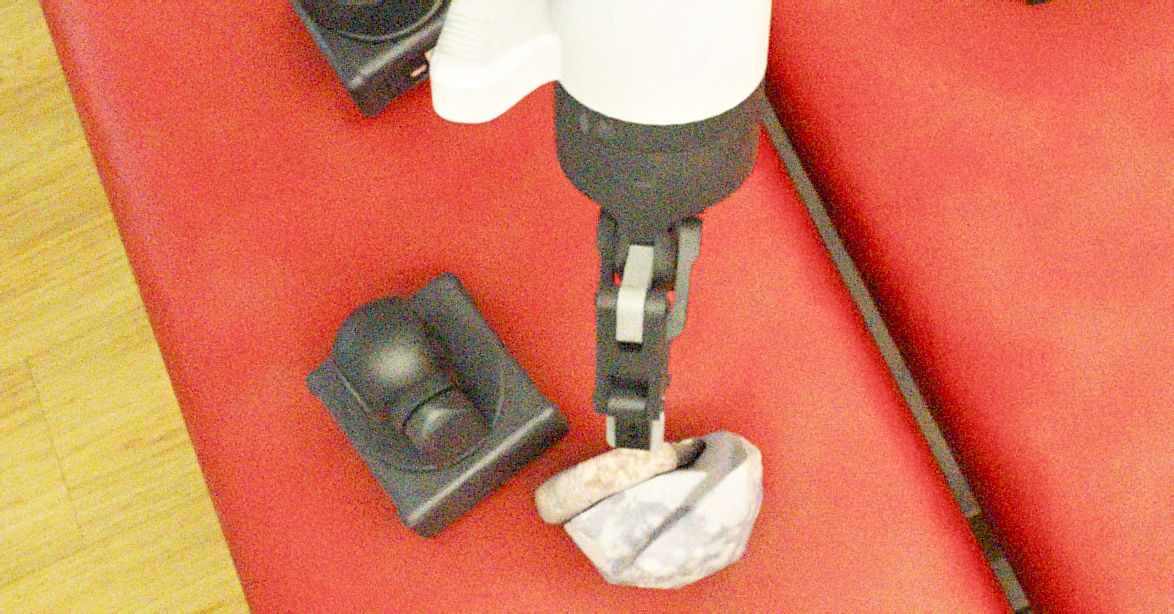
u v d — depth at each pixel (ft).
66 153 5.523
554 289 2.831
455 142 2.943
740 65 1.846
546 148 2.918
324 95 3.010
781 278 2.805
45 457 5.202
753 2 1.811
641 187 1.932
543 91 2.954
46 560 5.098
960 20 2.874
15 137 5.571
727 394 2.736
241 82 3.049
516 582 2.690
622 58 1.807
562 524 2.707
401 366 2.394
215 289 2.942
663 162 1.902
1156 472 2.598
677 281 2.070
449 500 2.623
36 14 5.708
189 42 3.095
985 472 2.725
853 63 2.895
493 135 2.938
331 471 2.800
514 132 2.935
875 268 2.865
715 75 1.830
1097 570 2.590
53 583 5.072
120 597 5.026
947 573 2.628
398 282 2.878
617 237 1.999
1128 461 2.611
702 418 2.728
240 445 2.858
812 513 2.659
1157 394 2.631
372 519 2.762
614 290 1.941
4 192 5.513
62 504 5.146
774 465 2.690
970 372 2.730
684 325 2.075
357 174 2.952
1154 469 2.599
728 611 2.625
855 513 2.653
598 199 1.973
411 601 2.711
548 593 2.677
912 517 2.658
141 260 3.039
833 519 2.652
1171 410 2.620
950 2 2.887
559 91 1.928
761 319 2.774
